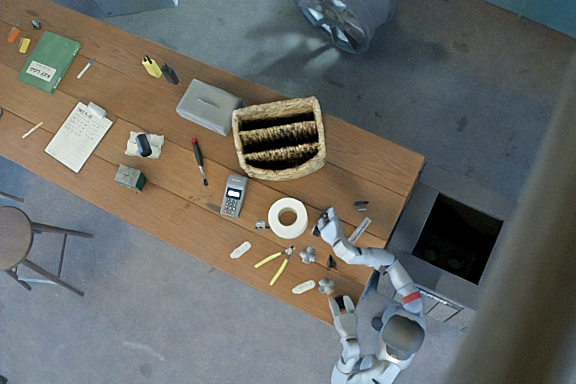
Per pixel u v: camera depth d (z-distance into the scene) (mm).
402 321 2065
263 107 2486
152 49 2920
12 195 3678
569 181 753
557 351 691
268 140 2616
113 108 2852
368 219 2540
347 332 2244
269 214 2573
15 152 2847
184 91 2836
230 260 2590
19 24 3059
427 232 3379
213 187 2689
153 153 2758
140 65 2902
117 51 2939
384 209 2581
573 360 704
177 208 2679
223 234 2625
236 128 2508
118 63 2919
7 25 3067
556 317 701
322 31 3840
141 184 2695
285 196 2643
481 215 2811
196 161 2732
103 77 2906
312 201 2624
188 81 2849
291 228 2546
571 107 800
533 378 685
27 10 3079
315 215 2606
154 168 2744
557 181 764
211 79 2838
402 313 2260
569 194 745
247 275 2564
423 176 2685
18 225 3024
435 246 3264
